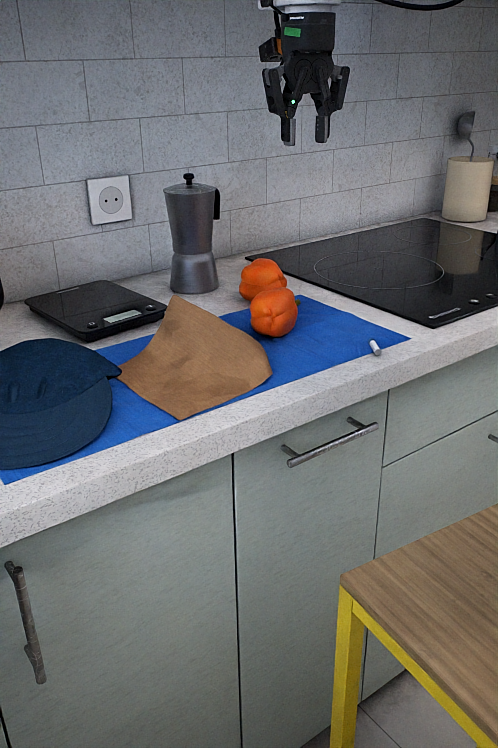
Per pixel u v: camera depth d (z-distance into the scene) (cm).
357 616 79.5
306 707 122.4
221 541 92.0
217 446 79.5
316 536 105.1
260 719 114.4
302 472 97.3
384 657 134.1
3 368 85.7
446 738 138.4
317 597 111.5
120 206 125.7
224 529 91.5
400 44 154.4
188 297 121.9
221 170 137.5
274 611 105.5
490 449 129.8
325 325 107.6
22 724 81.9
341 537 109.5
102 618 83.6
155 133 126.0
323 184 155.5
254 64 133.4
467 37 166.7
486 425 125.4
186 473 83.5
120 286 120.7
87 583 80.1
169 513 84.1
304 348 99.5
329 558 109.5
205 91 129.1
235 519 92.3
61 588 78.0
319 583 110.4
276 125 141.8
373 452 106.3
